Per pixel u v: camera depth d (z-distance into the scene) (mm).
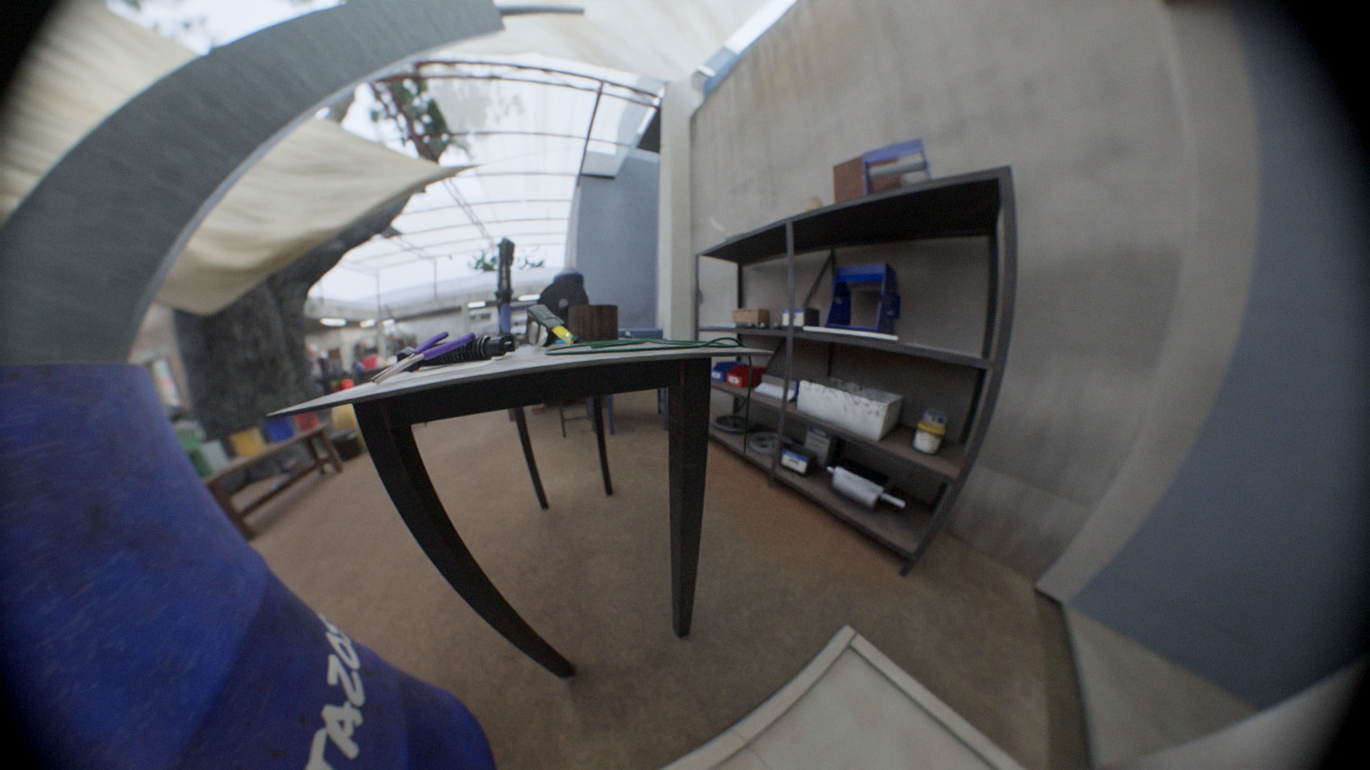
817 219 776
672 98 1519
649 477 1373
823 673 295
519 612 498
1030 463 325
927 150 380
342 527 459
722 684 353
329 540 364
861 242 857
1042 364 278
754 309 1539
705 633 510
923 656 254
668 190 2059
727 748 178
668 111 1654
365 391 94
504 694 250
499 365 166
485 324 9516
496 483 1166
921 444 593
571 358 177
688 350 224
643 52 902
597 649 440
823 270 1125
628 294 5013
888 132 470
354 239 1011
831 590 583
